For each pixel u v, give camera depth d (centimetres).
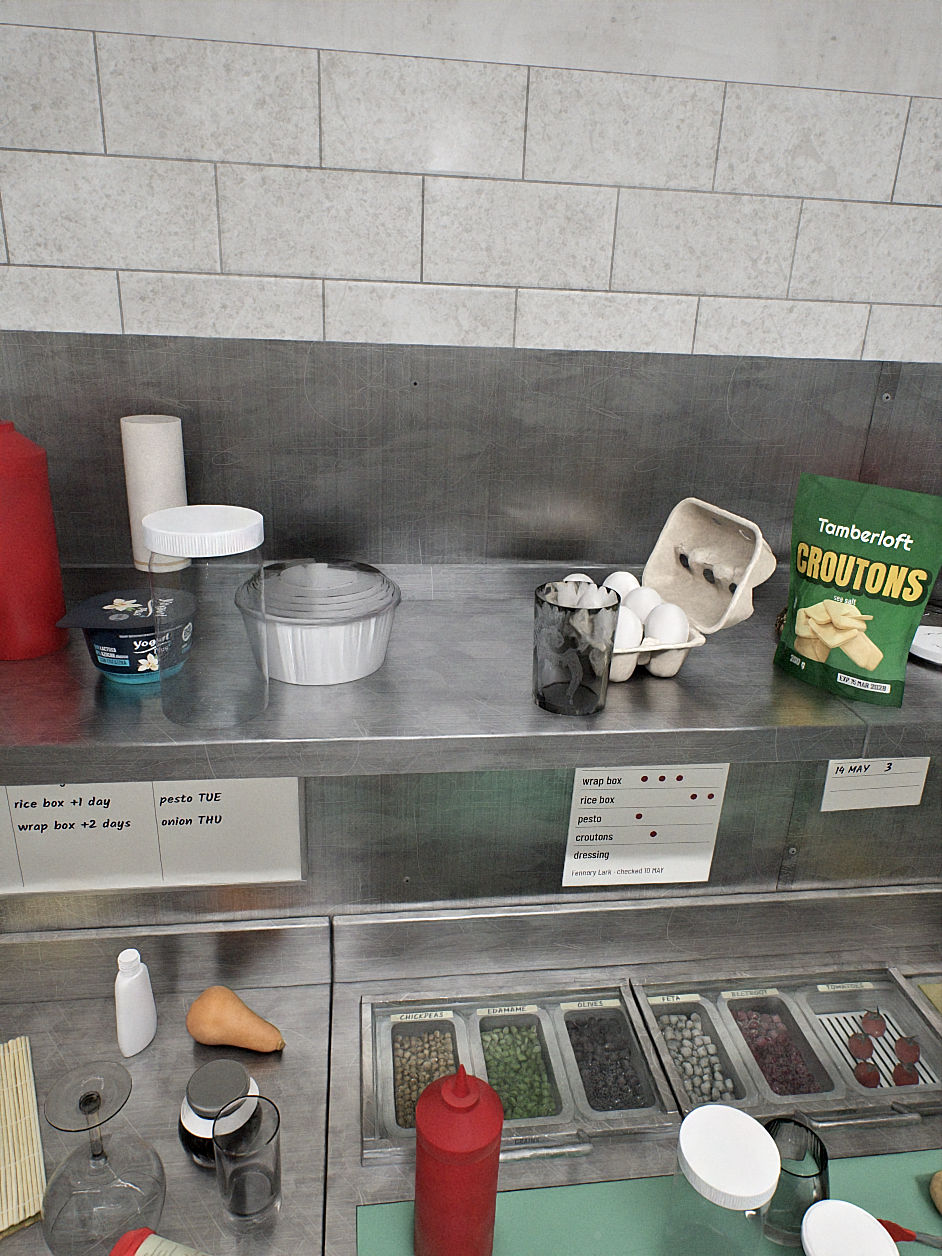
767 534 101.8
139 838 104.4
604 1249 84.2
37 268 82.6
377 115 81.7
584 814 112.5
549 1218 86.8
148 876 106.4
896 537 72.7
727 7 82.2
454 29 80.0
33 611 77.1
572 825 112.8
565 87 82.9
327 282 86.4
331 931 114.3
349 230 84.9
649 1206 88.4
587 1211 87.6
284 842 107.2
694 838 116.2
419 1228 79.8
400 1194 88.5
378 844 110.4
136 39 77.2
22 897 104.9
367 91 80.9
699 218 88.7
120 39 77.0
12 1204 85.1
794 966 121.6
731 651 86.8
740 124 86.0
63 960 108.4
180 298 85.2
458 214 85.7
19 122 78.3
